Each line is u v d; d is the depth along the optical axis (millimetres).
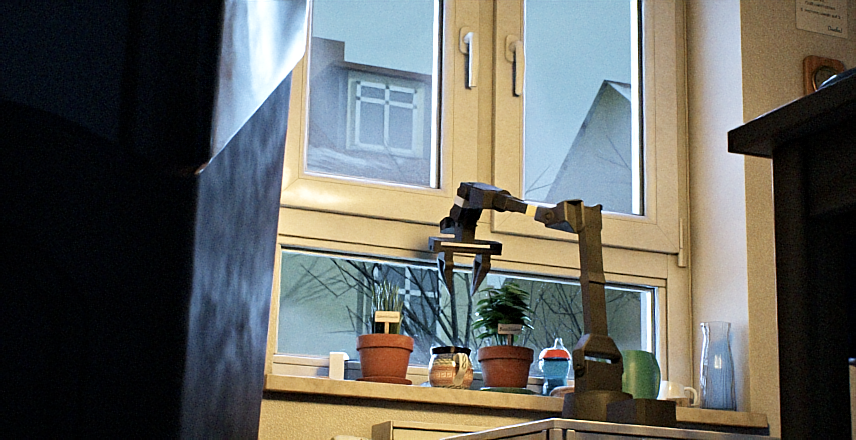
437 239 3299
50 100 1754
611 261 3778
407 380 3308
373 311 3369
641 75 3924
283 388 3118
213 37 1802
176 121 1758
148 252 1748
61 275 1751
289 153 3487
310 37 3579
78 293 1746
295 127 3505
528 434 2673
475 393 3278
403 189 3577
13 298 1750
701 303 3801
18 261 1764
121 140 1740
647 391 3513
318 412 3168
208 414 1893
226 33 1841
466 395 3269
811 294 1756
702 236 3830
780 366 1780
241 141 1987
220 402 1945
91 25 1757
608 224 3770
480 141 3706
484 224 3665
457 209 3311
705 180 3847
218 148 1830
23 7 1768
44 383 1736
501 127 3710
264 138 2107
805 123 1751
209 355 1885
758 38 3798
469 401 3269
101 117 1745
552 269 3717
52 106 1753
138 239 1745
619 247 3790
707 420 3484
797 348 1755
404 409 3242
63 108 1751
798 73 3823
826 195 1753
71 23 1760
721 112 3817
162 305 1754
